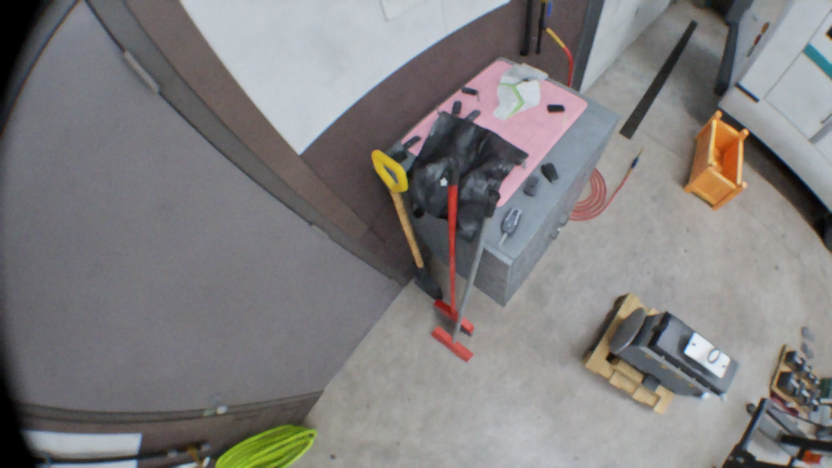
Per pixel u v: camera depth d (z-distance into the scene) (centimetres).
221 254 56.1
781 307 179.1
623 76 264.6
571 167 95.2
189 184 39.5
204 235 48.7
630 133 236.2
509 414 160.1
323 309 116.3
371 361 169.6
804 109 136.4
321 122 65.9
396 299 184.6
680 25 326.7
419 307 183.1
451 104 104.8
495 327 179.4
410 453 148.8
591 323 180.2
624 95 253.4
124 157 21.6
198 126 35.5
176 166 34.6
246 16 30.9
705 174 187.6
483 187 90.9
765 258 195.2
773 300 181.7
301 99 56.1
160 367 41.6
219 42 29.5
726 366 106.7
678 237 201.4
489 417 159.3
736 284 187.7
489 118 102.1
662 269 192.7
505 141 97.8
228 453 75.8
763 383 157.5
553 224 124.9
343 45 56.0
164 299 41.0
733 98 184.3
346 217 97.9
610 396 163.1
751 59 145.6
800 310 176.8
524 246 85.6
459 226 82.5
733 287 186.9
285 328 96.9
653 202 211.5
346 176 87.2
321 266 100.6
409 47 74.2
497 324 180.1
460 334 177.6
